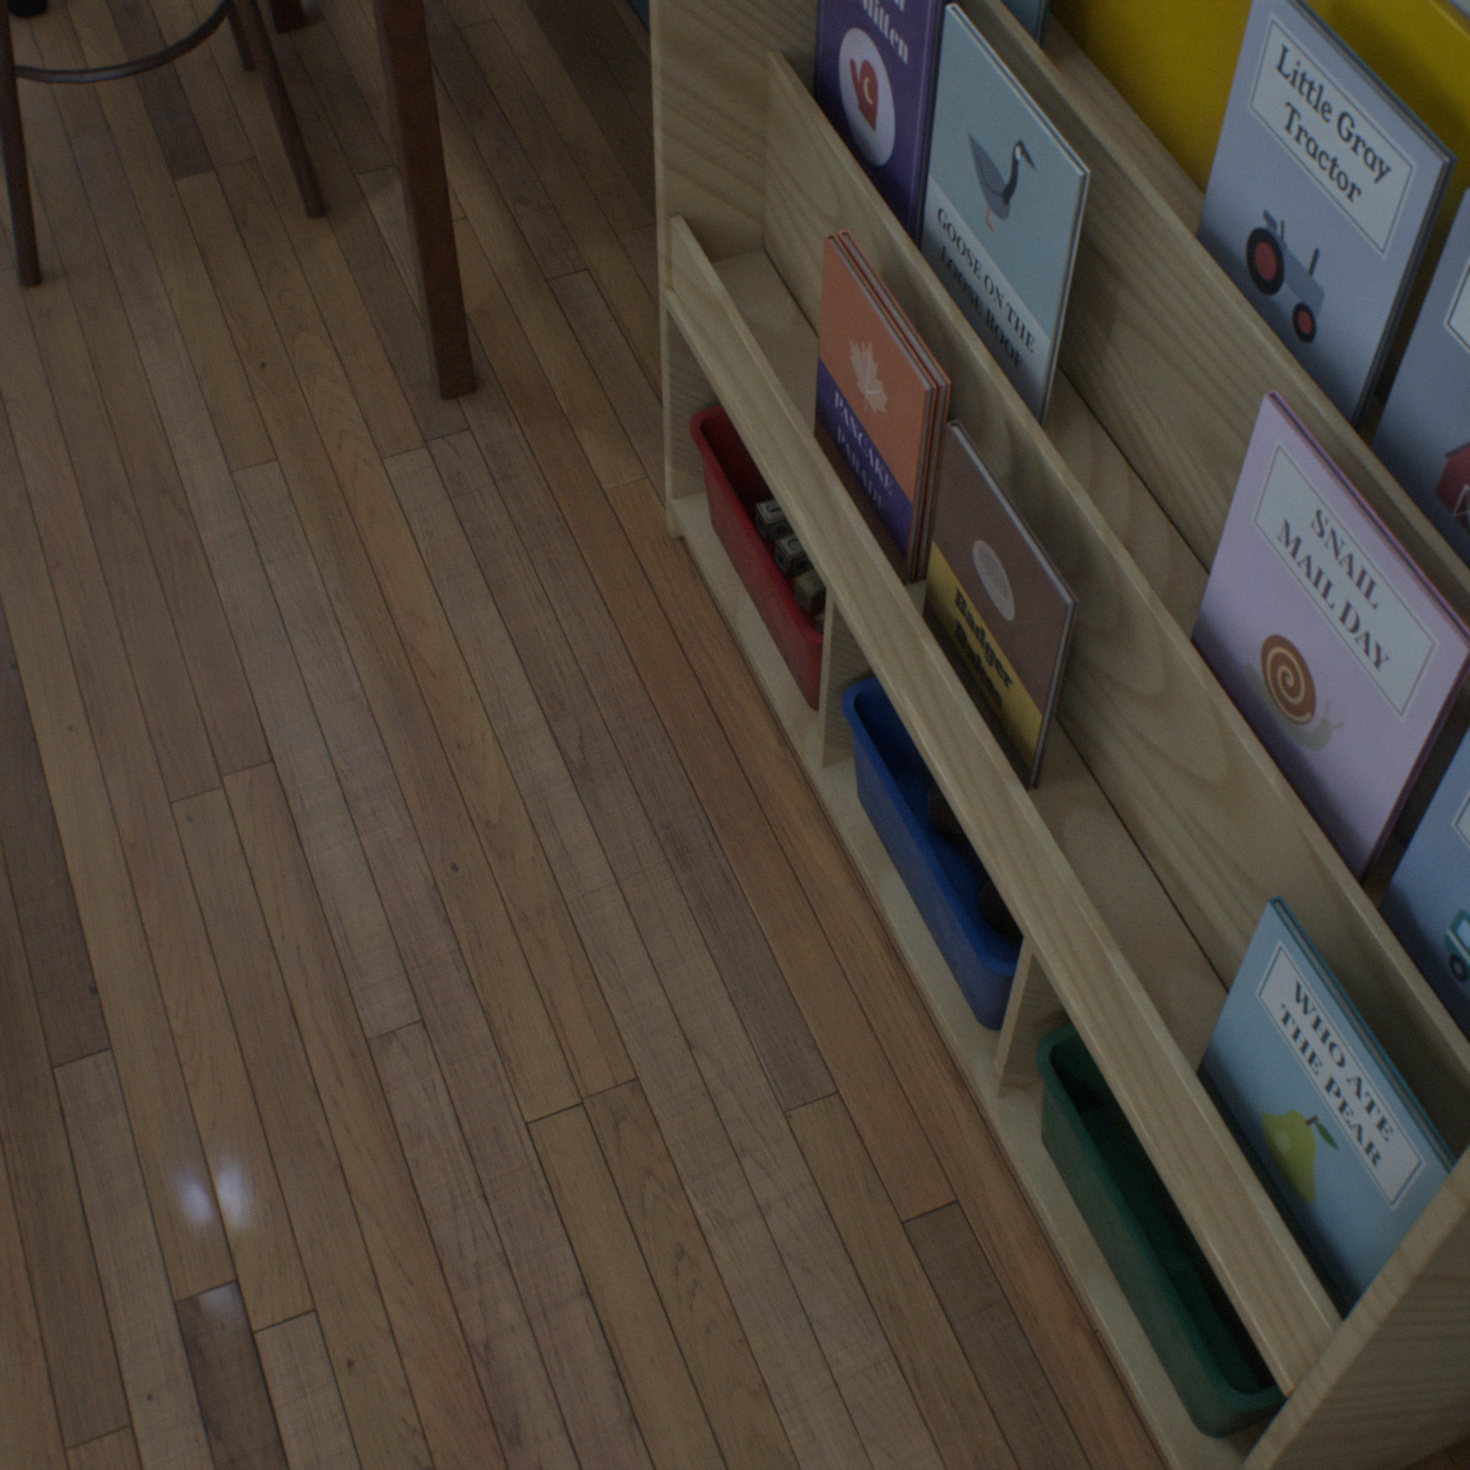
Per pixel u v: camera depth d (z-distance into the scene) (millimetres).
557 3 2953
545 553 2311
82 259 2611
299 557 2306
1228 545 1394
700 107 1859
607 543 2321
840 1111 1895
